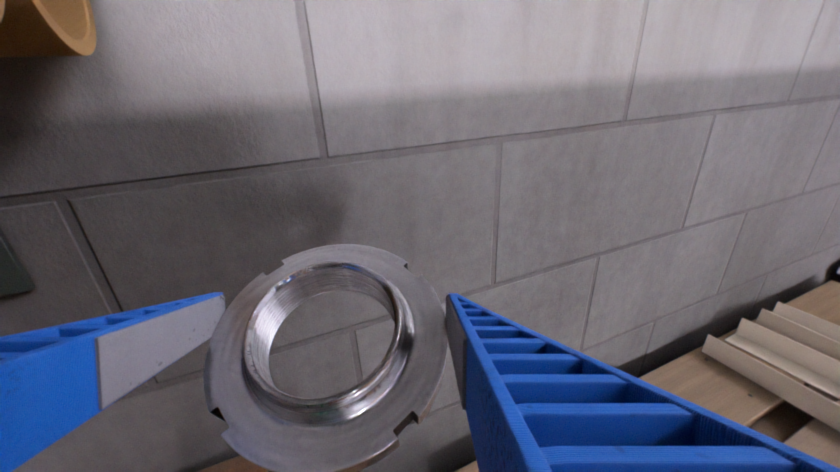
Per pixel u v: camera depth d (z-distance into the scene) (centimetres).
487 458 6.3
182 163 29.0
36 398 7.7
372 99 33.2
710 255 70.4
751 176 65.6
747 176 65.0
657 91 47.7
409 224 39.8
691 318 77.4
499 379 6.4
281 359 39.6
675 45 46.0
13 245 26.6
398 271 16.0
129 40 25.0
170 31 25.7
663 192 56.6
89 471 35.5
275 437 11.6
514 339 8.8
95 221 28.1
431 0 32.0
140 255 30.2
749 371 66.4
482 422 6.8
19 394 7.4
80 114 25.4
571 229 51.0
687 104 51.1
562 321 58.5
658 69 46.3
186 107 27.7
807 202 79.3
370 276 14.8
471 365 8.3
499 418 5.4
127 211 28.7
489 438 6.2
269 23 27.9
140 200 28.8
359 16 30.2
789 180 72.1
